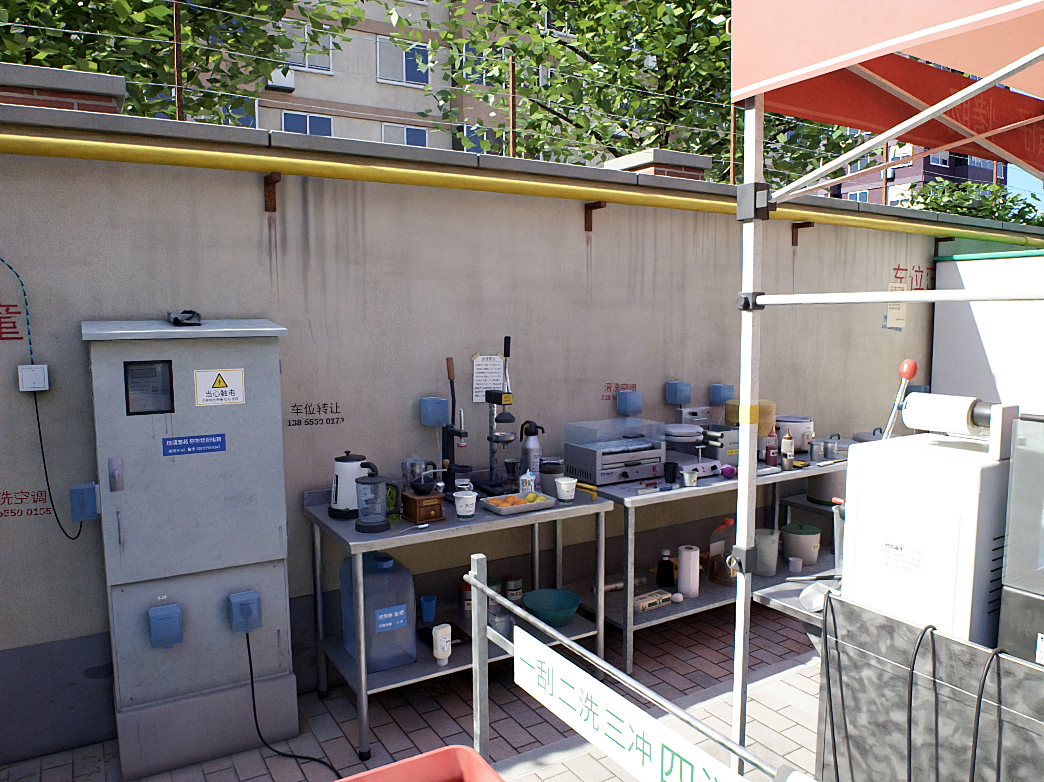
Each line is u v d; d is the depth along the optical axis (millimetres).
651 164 3975
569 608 3289
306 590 3064
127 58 5457
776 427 4017
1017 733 1230
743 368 1711
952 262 5000
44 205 2482
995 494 1329
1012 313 4686
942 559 1358
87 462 2615
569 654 3451
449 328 3299
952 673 1321
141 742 2479
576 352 3657
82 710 2662
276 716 2712
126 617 2454
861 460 1495
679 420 3836
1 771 2504
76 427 2589
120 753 2449
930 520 1375
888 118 1963
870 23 1359
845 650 1515
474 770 1342
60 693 2621
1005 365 4742
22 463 2512
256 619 2678
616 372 3794
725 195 4052
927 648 1361
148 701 2509
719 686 3124
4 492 2491
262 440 2621
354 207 3035
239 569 2633
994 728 1263
